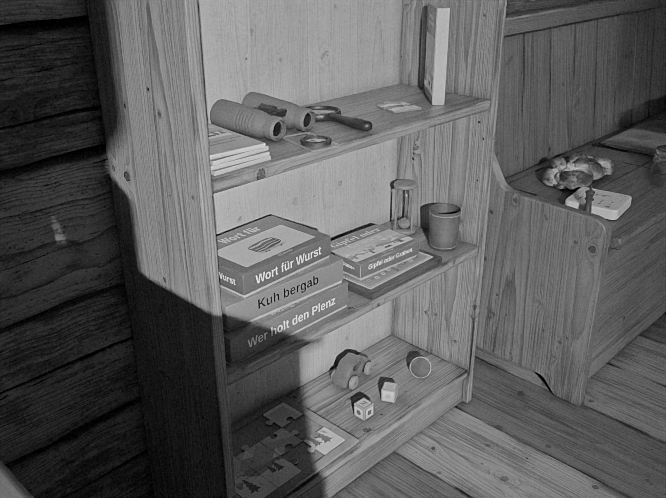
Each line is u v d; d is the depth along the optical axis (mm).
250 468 1467
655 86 2655
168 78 1006
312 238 1329
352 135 1268
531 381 1924
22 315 1187
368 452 1591
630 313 1928
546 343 1830
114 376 1355
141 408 1428
